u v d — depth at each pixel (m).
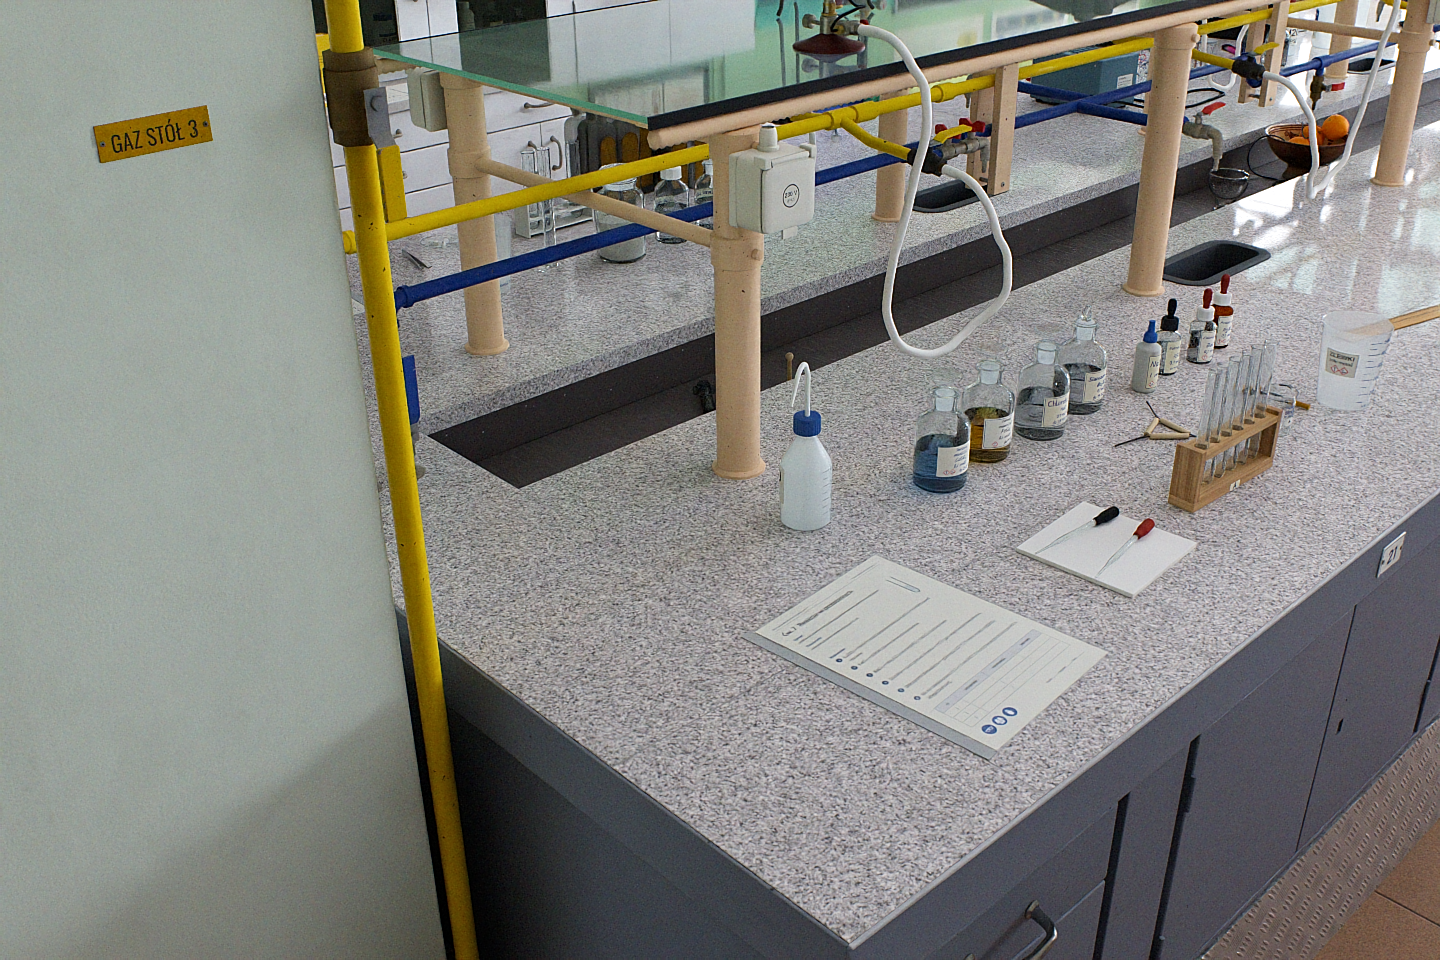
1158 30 2.167
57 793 1.194
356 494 1.302
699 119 1.554
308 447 1.250
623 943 1.447
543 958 1.616
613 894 1.426
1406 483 1.750
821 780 1.271
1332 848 2.048
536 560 1.621
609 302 2.358
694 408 2.218
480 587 1.571
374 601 1.359
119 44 1.022
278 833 1.374
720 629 1.490
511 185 4.665
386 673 1.399
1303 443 1.853
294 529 1.269
